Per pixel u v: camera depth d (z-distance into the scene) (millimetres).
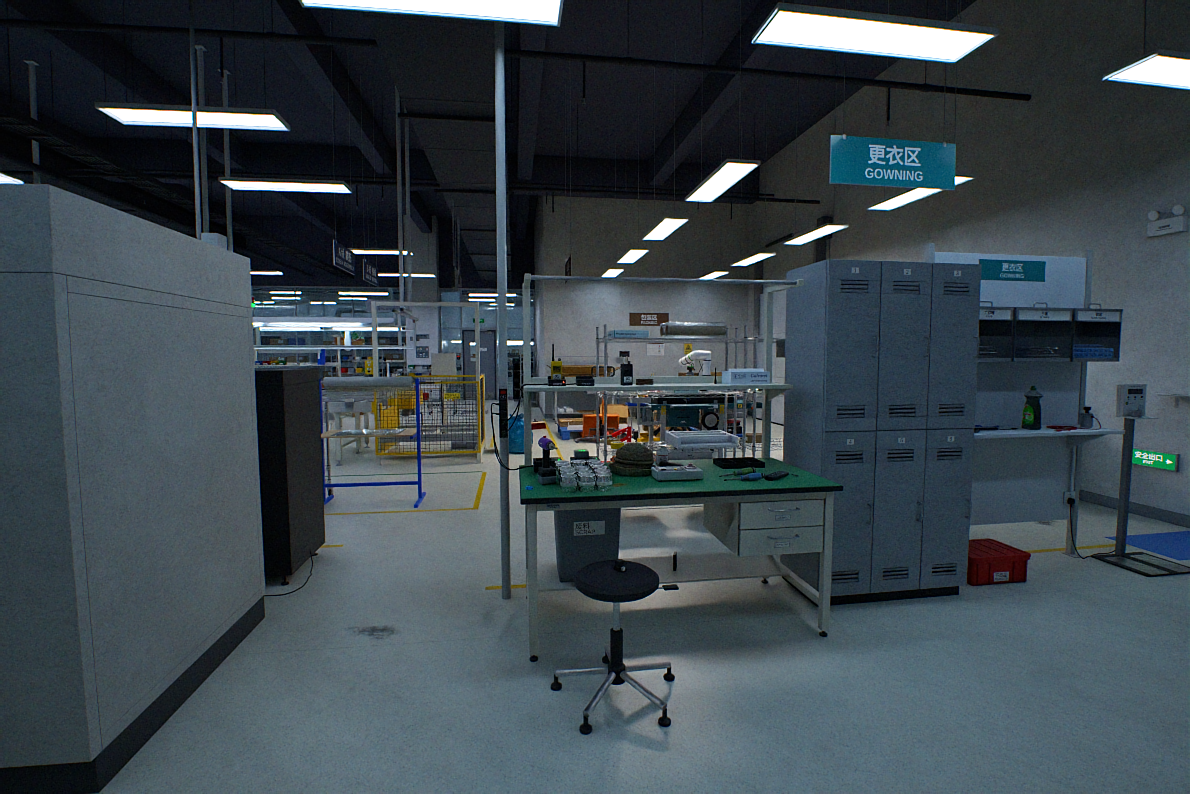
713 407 6241
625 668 2229
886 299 2906
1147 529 4280
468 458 7419
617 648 2201
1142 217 4610
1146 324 4597
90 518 1696
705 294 12477
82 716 1655
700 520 4614
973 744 1923
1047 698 2176
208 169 10355
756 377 3049
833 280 2854
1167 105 4398
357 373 14774
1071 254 5232
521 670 2411
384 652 2554
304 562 3471
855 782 1759
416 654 2538
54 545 1612
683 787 1746
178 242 2173
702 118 8334
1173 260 4390
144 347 1964
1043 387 3628
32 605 1614
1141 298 4632
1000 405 3588
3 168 8596
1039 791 1704
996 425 3557
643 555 3808
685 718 2086
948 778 1768
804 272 3081
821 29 2777
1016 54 5759
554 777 1790
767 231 11628
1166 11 4377
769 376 3060
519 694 2238
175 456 2140
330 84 7220
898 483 2991
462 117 5206
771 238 11452
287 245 11566
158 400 2041
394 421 7723
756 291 11861
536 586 2456
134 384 1909
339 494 5485
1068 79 5213
